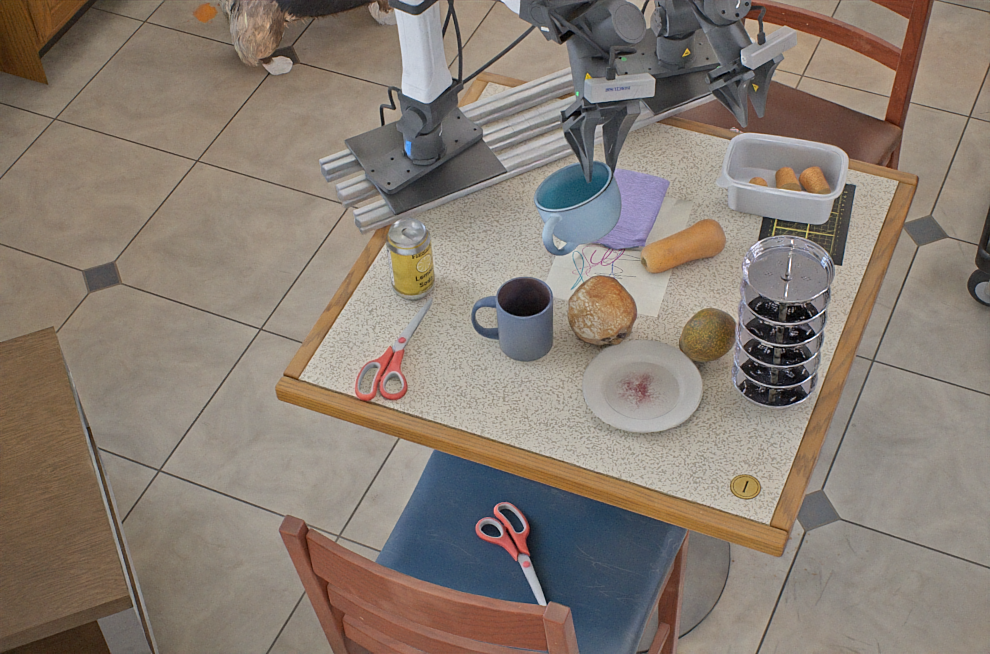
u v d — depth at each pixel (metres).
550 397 2.348
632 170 2.651
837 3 4.109
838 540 3.058
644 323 2.433
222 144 3.863
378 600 2.087
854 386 3.298
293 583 3.049
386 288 2.503
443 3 4.179
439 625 2.068
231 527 3.139
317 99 3.954
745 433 2.290
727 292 2.466
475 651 2.131
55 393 2.798
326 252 3.612
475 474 2.595
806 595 2.983
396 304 2.480
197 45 4.112
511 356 2.391
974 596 2.965
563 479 2.256
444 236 2.571
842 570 3.014
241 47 3.892
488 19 4.128
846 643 2.914
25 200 3.767
